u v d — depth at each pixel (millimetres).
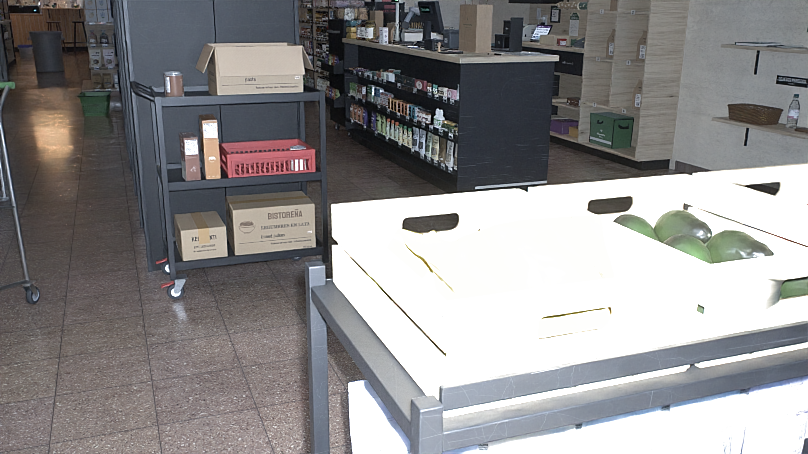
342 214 1030
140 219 4493
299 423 2447
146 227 3722
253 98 3292
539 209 1115
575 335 794
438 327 744
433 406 721
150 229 3743
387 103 6347
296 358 2889
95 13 10312
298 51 3364
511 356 765
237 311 3320
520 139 5169
